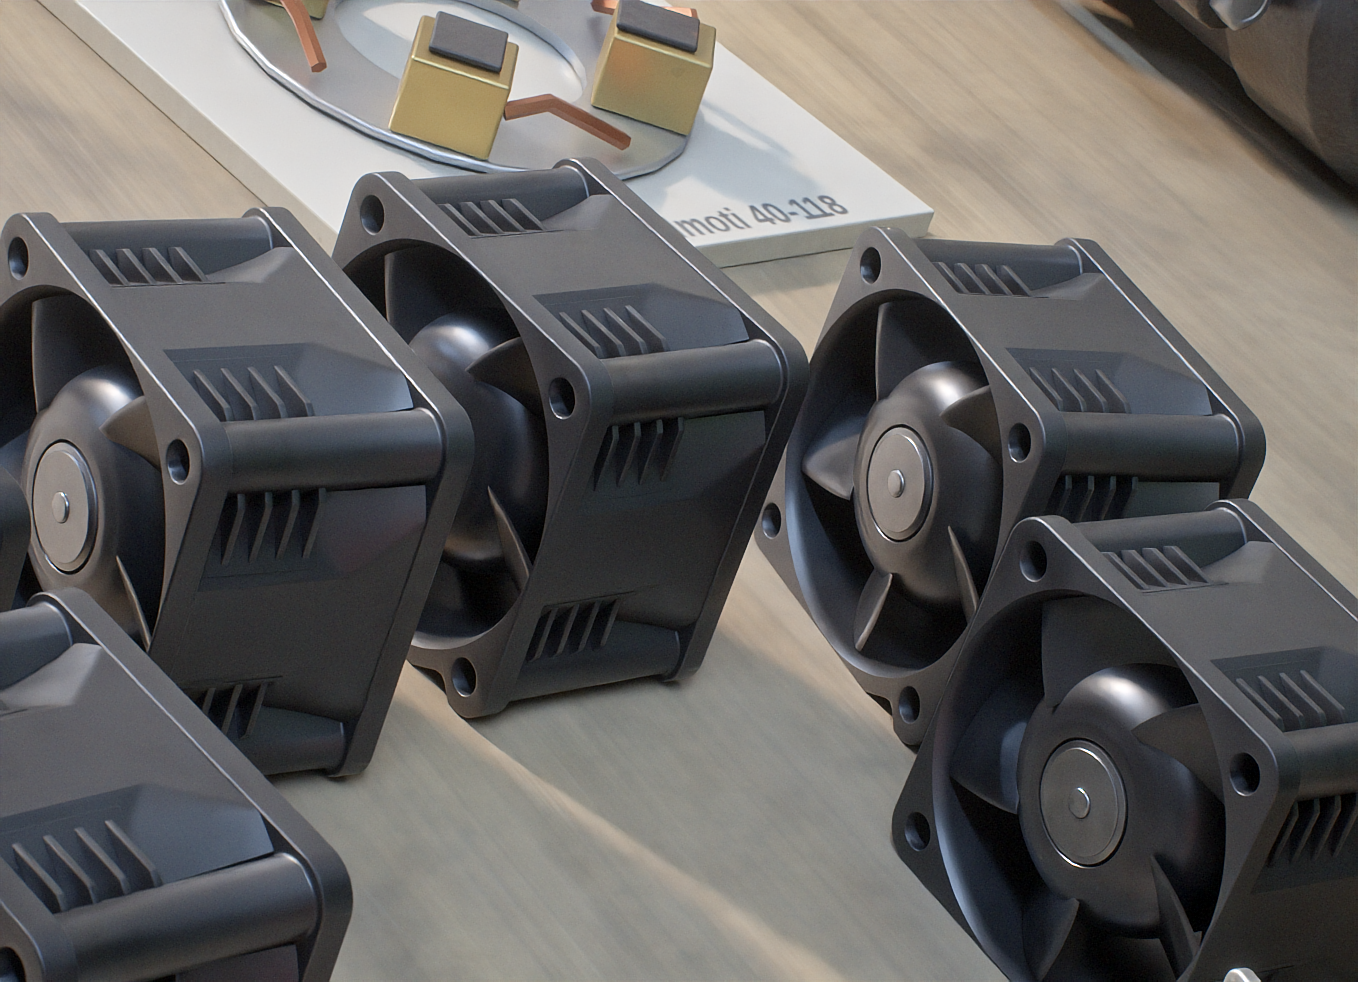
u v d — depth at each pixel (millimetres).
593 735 396
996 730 389
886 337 419
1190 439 404
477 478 387
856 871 391
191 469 342
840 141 522
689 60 498
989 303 411
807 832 394
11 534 324
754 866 386
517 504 386
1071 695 377
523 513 387
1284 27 547
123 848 292
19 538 324
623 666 399
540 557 379
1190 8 545
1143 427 401
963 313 407
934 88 557
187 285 361
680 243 400
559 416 375
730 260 490
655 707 403
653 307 389
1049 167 547
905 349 418
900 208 511
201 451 340
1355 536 484
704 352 384
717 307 392
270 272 368
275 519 352
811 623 427
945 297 409
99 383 360
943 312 416
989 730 389
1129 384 410
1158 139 567
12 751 295
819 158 515
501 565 393
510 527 384
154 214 455
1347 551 480
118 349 362
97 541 358
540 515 387
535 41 517
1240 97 590
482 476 387
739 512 395
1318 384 517
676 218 488
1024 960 386
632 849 382
